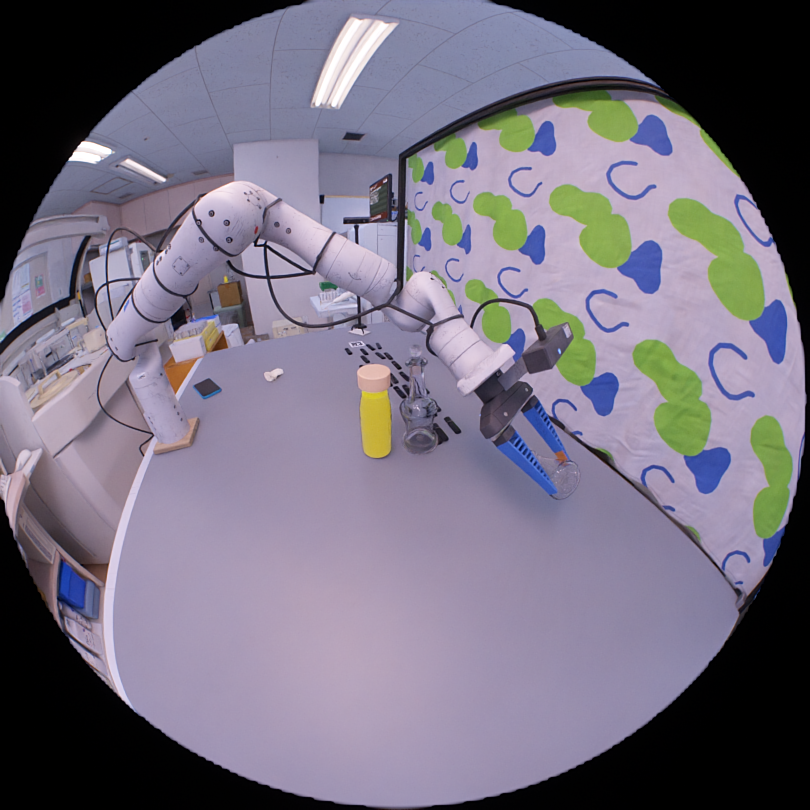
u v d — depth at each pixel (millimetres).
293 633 250
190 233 225
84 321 802
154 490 410
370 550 369
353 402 724
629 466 462
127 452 801
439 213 905
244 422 631
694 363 299
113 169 883
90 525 545
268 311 2823
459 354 362
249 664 201
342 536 388
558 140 379
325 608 286
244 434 591
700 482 297
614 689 136
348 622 272
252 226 251
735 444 226
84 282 1709
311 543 372
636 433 446
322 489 468
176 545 324
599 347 498
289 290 2805
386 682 206
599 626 229
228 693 156
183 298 311
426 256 1078
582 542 355
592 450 1423
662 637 169
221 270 3433
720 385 258
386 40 560
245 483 464
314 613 278
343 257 314
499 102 412
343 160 2537
